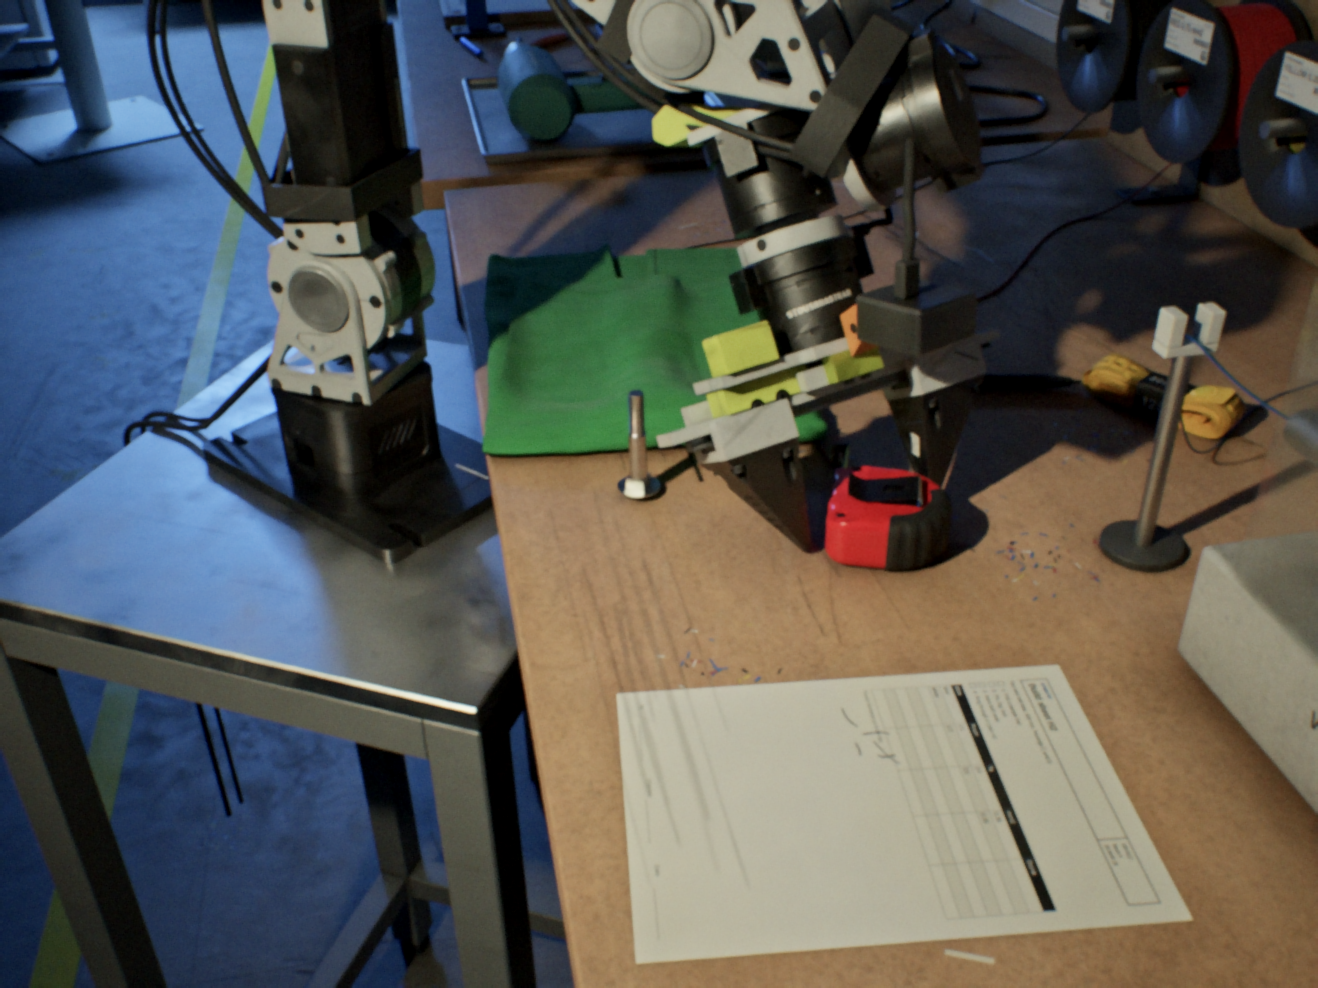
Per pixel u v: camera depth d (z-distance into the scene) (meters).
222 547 0.805
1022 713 0.576
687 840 0.515
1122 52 1.095
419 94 1.482
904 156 0.617
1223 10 0.990
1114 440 0.783
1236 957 0.465
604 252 1.030
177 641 0.727
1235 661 0.551
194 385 2.713
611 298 0.947
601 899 0.491
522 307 0.937
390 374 0.820
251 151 0.723
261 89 4.749
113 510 0.844
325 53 0.689
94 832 0.899
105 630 0.743
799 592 0.656
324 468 0.835
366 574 0.778
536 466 0.766
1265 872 0.497
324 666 0.705
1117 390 0.820
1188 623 0.584
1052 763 0.549
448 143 1.319
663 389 0.786
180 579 0.777
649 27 0.613
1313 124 0.874
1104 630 0.626
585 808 0.531
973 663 0.606
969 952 0.468
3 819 1.669
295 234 0.754
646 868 0.503
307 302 0.773
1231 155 1.092
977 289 0.981
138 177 3.898
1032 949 0.469
